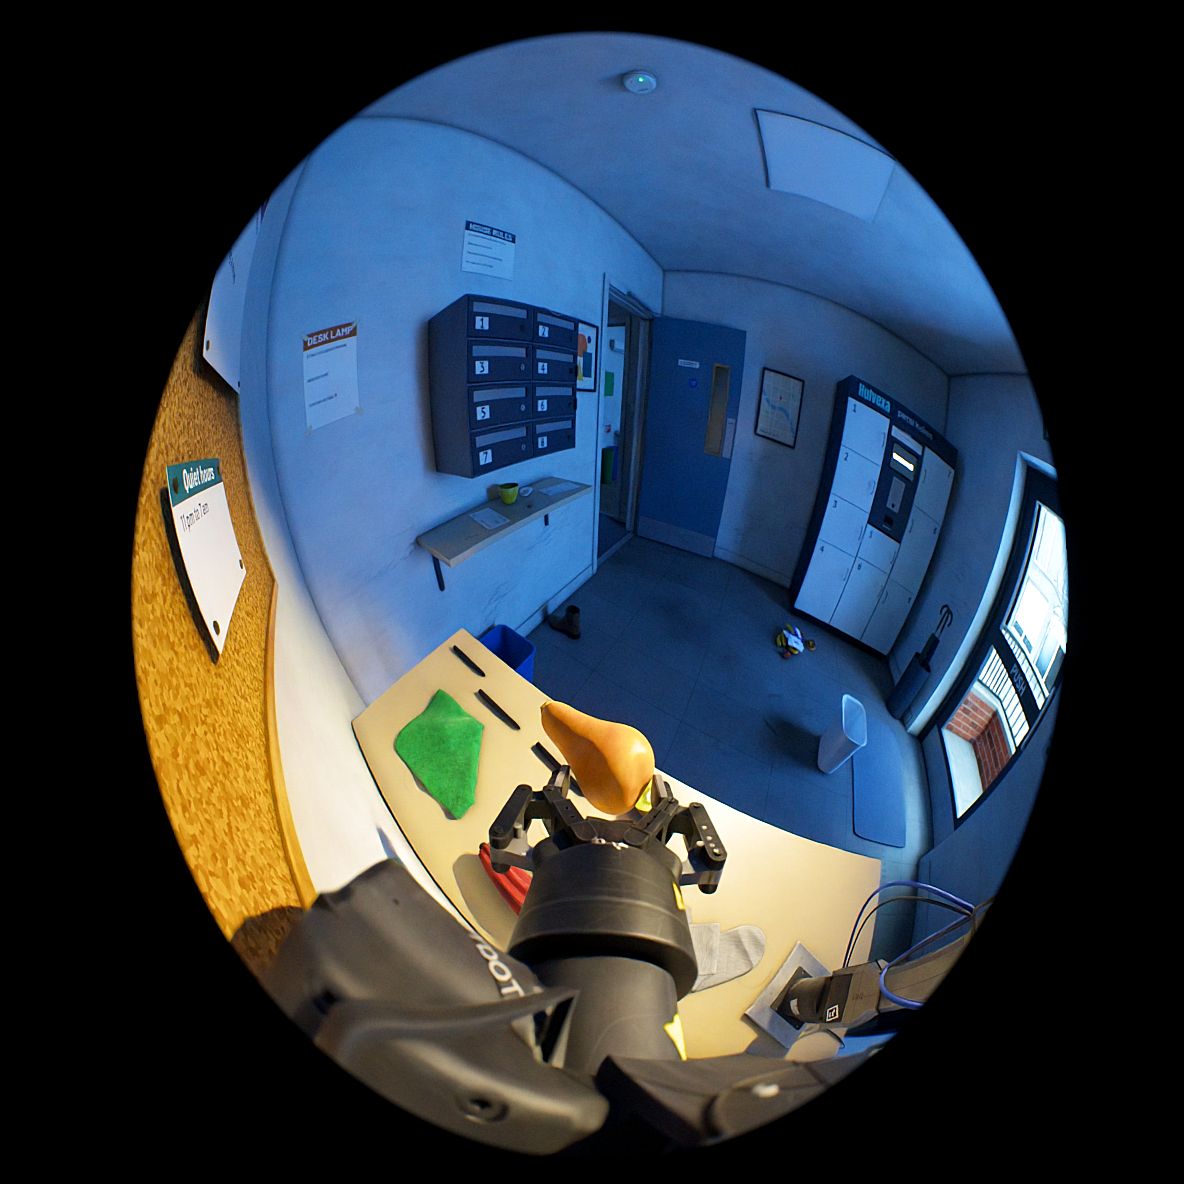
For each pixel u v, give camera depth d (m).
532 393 0.953
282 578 0.299
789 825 0.940
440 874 0.287
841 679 1.614
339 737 0.308
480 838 0.350
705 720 1.451
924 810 0.616
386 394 0.673
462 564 1.267
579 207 0.868
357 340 0.479
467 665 0.624
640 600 2.259
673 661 1.784
